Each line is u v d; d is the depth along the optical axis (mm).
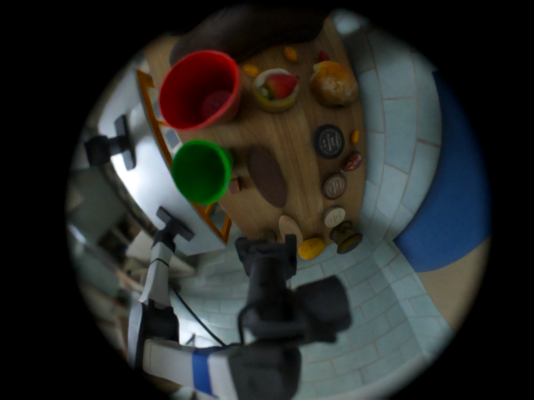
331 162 223
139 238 303
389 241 227
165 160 194
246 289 420
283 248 166
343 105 123
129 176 149
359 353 98
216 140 158
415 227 96
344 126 169
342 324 60
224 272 526
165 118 53
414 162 93
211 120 75
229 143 168
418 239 87
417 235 90
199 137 144
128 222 735
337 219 314
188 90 58
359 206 332
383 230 250
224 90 96
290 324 69
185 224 337
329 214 291
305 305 78
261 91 93
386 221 229
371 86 78
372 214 294
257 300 87
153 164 177
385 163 173
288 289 112
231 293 419
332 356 126
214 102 106
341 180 229
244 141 172
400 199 161
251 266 171
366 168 249
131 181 162
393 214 196
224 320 309
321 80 84
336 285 89
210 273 543
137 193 198
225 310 349
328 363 109
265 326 70
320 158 214
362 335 143
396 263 195
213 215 1147
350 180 260
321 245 337
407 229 120
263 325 71
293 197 267
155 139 142
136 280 216
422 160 74
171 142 576
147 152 147
